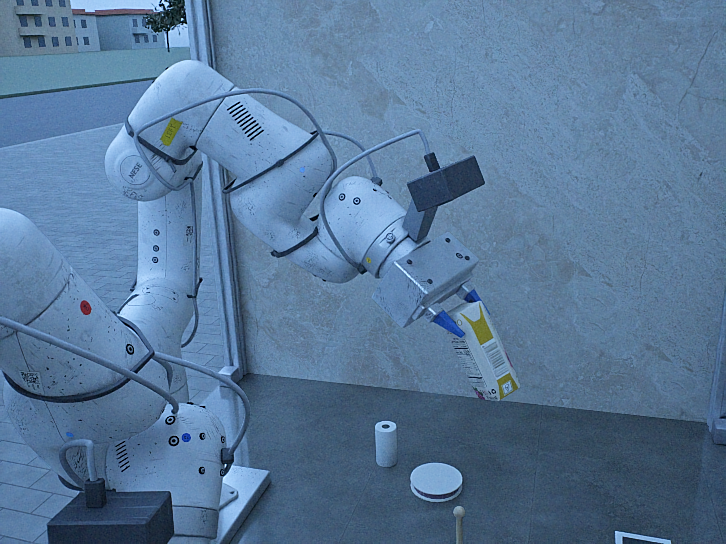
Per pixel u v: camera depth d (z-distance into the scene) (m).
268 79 1.098
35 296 0.442
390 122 1.065
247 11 1.073
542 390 1.133
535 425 1.083
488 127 1.025
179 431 0.555
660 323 1.045
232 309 1.219
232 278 1.208
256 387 1.234
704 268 1.002
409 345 1.176
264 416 1.139
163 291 0.848
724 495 0.907
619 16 0.931
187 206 0.878
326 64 1.064
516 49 0.981
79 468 0.554
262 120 0.727
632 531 0.849
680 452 1.001
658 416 1.091
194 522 0.537
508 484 0.946
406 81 1.038
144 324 0.787
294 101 0.702
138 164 0.722
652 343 1.058
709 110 0.936
